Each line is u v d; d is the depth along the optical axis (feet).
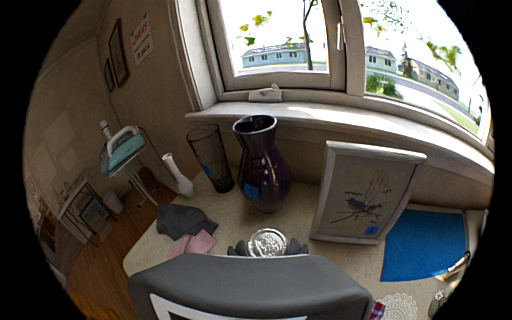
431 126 0.727
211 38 1.368
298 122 1.098
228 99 1.785
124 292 1.669
